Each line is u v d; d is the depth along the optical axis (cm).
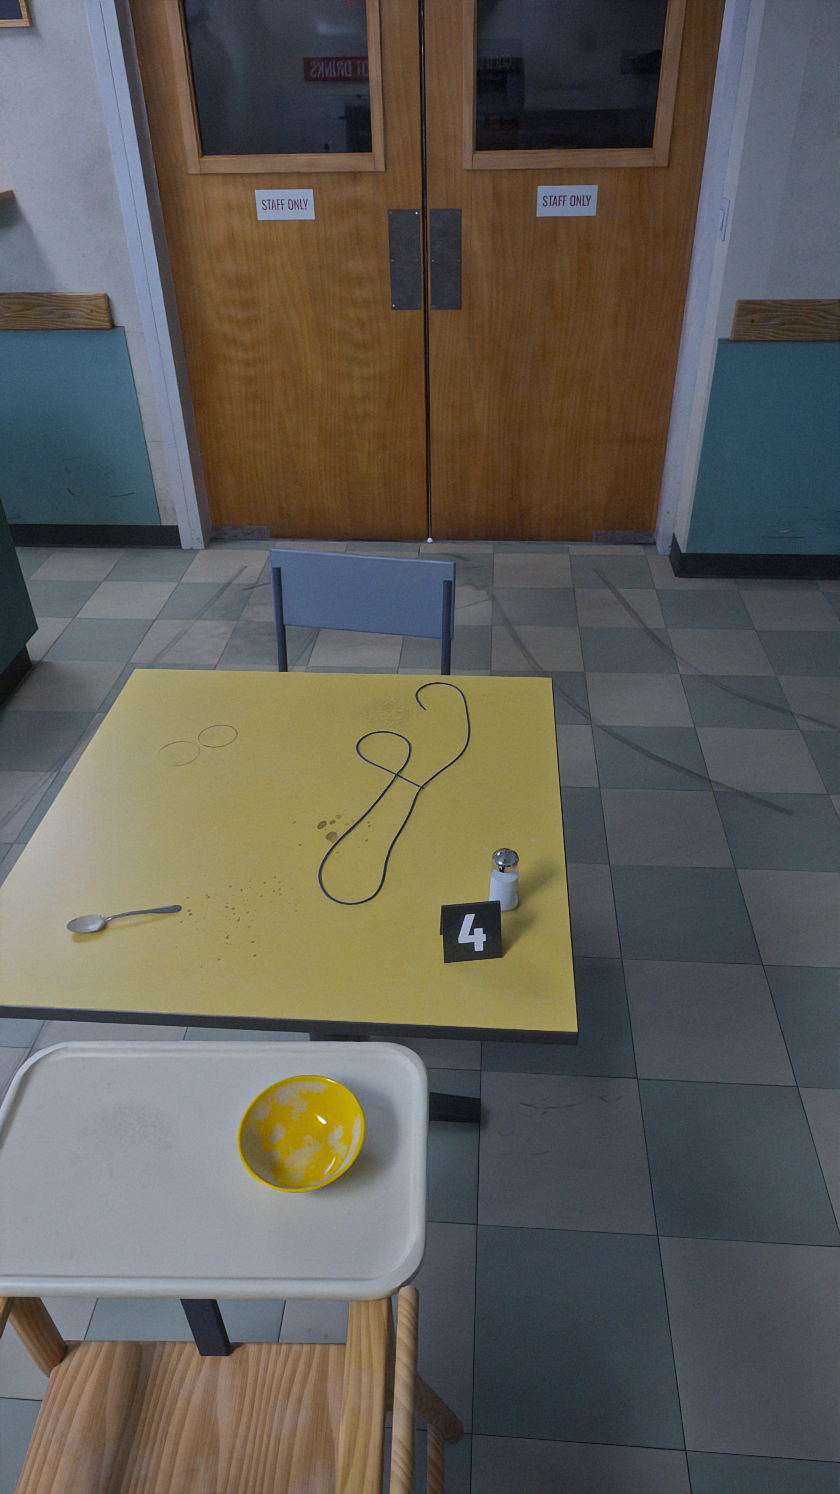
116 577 373.1
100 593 361.8
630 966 207.4
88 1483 87.8
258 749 148.9
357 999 108.5
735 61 286.1
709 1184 166.9
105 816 136.2
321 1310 151.1
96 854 129.6
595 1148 172.8
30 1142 94.3
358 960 113.3
